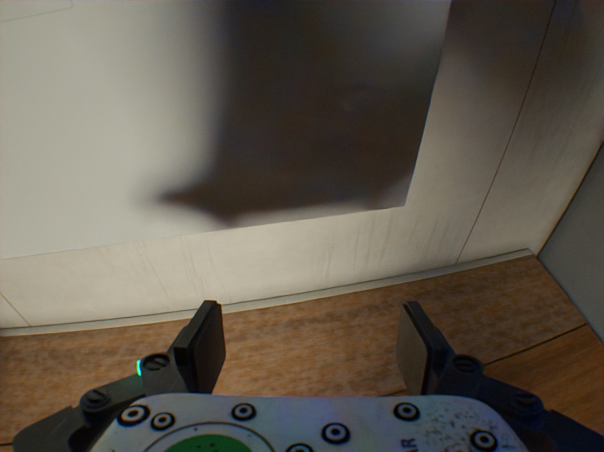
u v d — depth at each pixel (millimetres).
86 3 118
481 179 531
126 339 538
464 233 620
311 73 165
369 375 505
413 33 160
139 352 522
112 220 197
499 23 354
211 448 59
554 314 578
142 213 199
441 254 648
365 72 170
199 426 66
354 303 610
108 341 532
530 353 519
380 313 593
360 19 150
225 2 134
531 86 425
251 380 496
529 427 78
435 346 105
